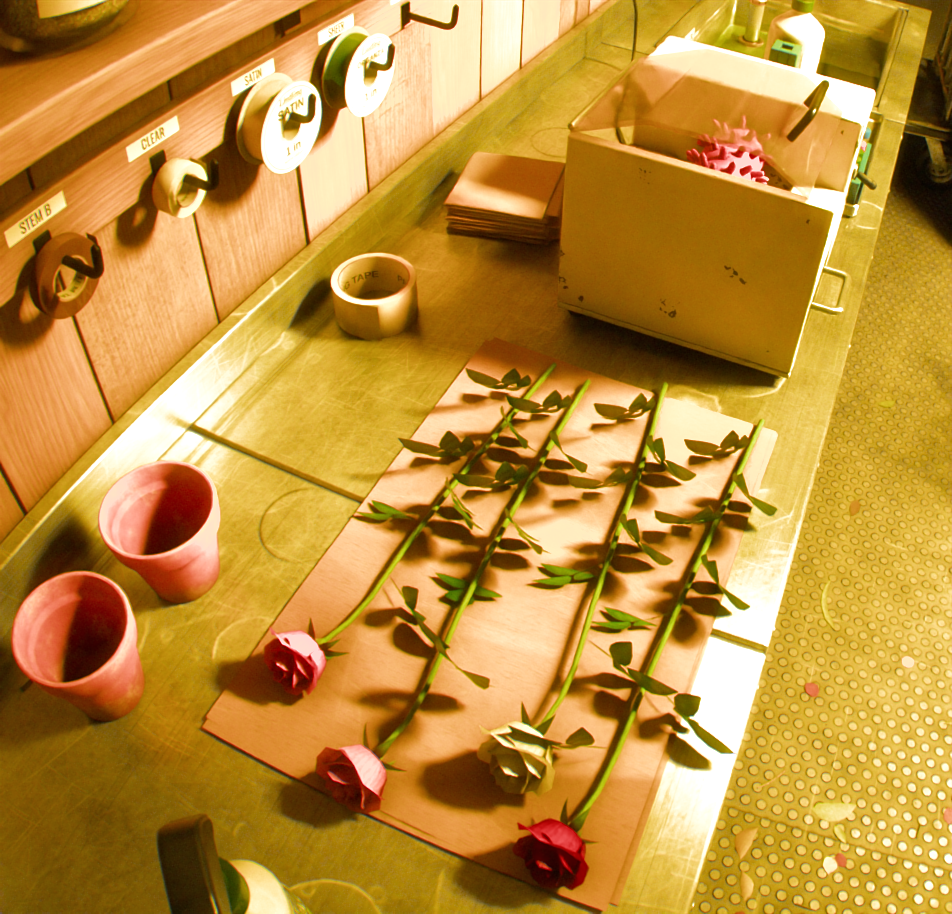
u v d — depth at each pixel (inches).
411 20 39.09
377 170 41.59
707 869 52.27
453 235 43.49
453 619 26.89
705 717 26.29
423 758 23.56
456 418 34.08
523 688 25.93
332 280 36.45
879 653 67.23
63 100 13.76
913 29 78.94
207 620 25.47
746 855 53.38
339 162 38.15
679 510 32.43
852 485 80.79
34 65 14.37
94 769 20.66
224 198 31.23
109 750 21.27
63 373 25.02
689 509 32.54
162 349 29.86
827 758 59.70
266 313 34.49
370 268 38.40
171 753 21.83
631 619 28.34
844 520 77.39
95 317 26.02
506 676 26.14
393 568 28.01
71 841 18.72
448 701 25.11
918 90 127.20
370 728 23.91
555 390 33.25
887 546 75.80
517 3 51.09
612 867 22.05
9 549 23.00
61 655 21.79
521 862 21.73
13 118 12.86
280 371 34.43
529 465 32.91
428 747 23.85
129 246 26.83
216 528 25.01
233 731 22.78
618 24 67.63
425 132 45.13
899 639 68.50
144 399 28.96
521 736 23.00
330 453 31.73
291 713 23.67
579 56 61.38
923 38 77.46
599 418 35.37
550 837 21.02
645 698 26.37
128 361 28.15
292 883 19.94
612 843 22.60
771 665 65.07
